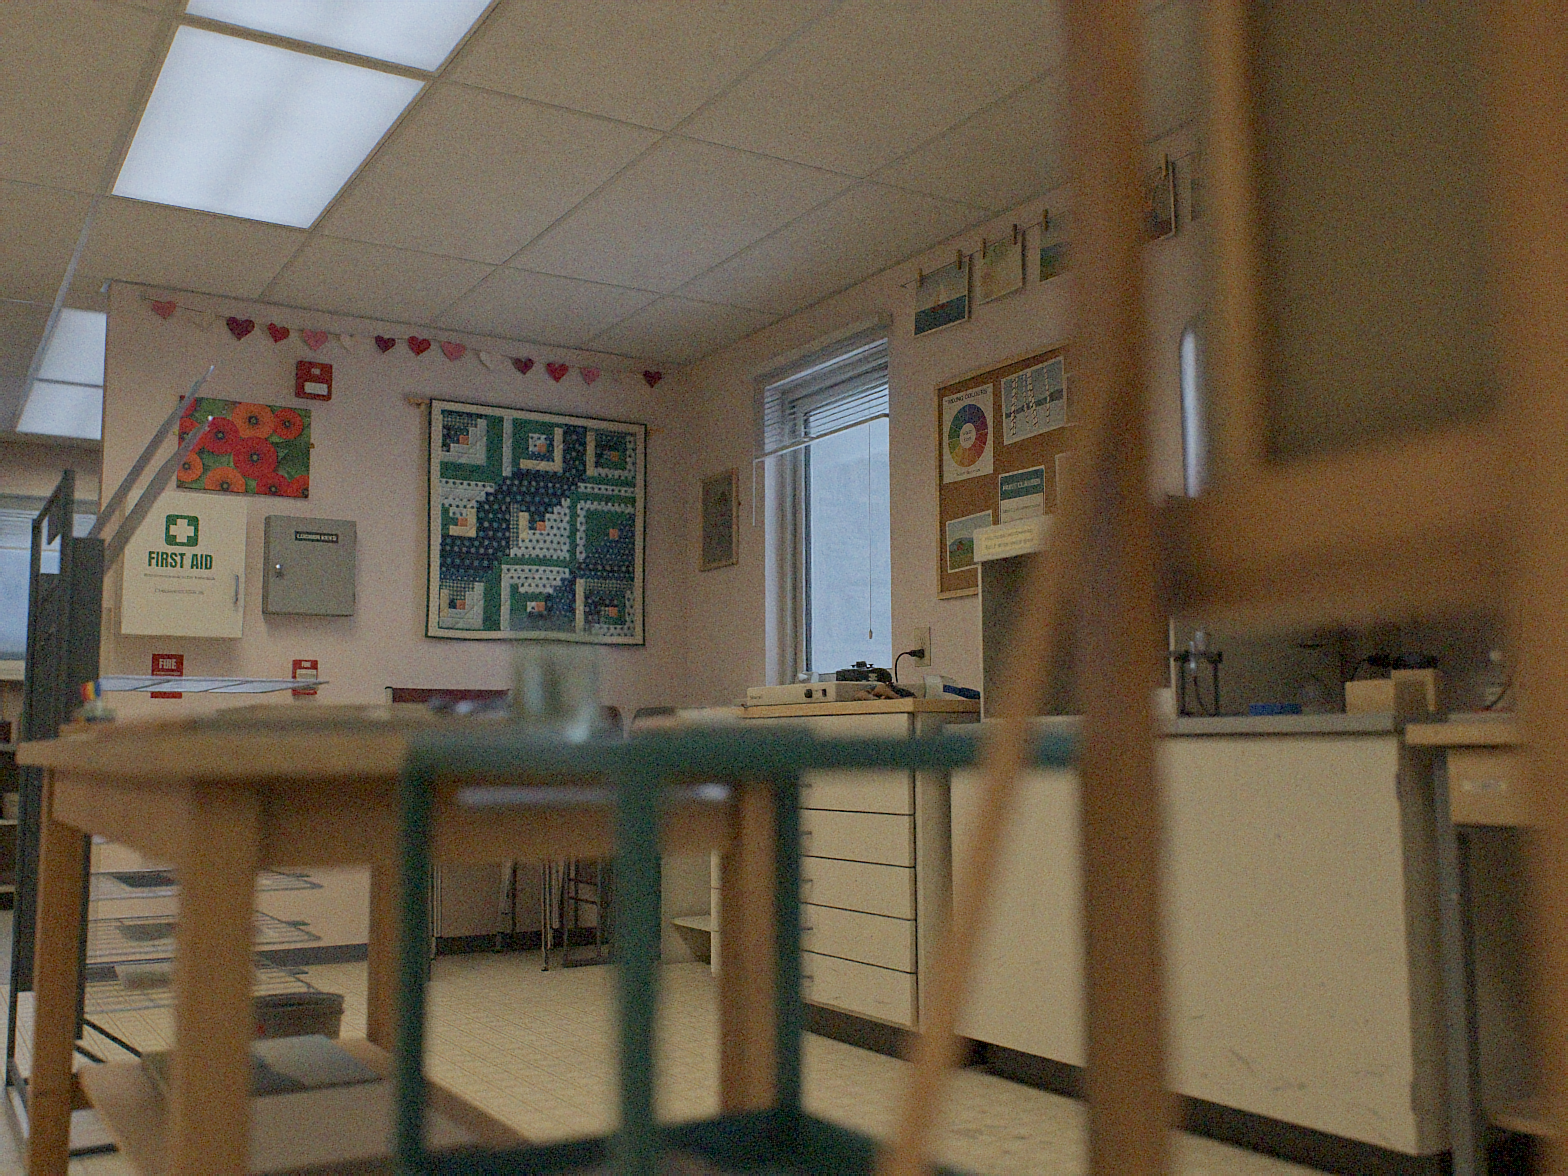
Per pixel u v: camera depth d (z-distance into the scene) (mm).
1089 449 774
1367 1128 2430
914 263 4755
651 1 3126
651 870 835
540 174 4067
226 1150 1278
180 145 3870
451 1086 3262
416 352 5492
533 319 5440
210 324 5125
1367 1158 2517
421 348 5500
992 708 3477
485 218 4402
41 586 3370
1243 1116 2748
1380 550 700
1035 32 3269
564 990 4549
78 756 1708
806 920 3782
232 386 5144
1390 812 2424
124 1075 2399
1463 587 660
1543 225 601
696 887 5181
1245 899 2672
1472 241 696
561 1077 3347
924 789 3428
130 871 3398
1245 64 820
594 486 5810
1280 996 2594
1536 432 600
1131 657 782
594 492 5806
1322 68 784
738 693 5597
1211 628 3018
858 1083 3274
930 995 707
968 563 4412
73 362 6030
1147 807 778
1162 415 3782
